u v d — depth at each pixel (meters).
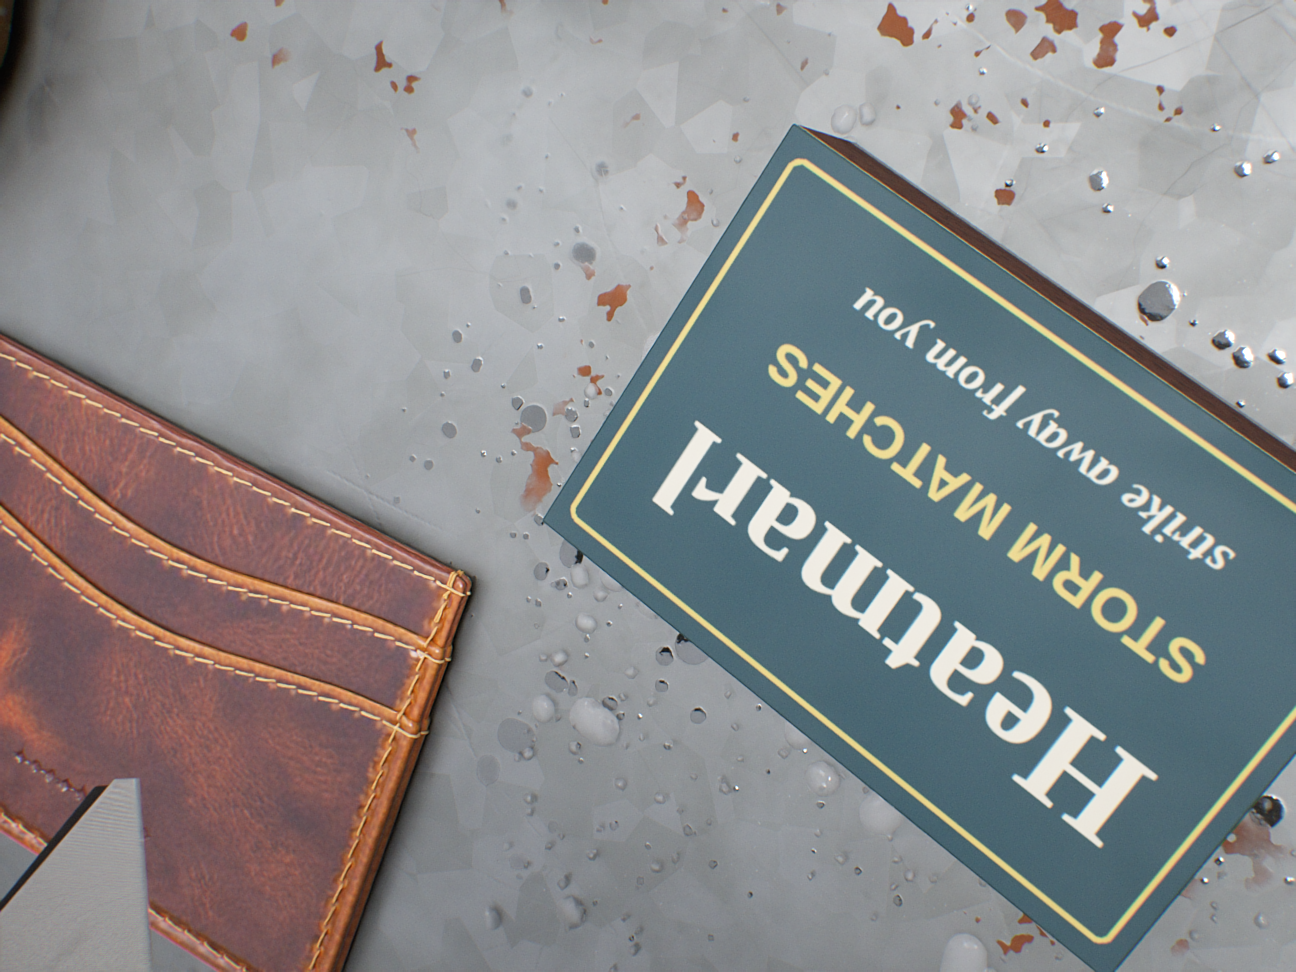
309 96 0.251
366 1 0.246
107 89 0.264
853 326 0.198
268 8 0.252
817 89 0.222
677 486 0.208
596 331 0.237
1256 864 0.210
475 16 0.240
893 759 0.201
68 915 0.130
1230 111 0.203
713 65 0.227
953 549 0.196
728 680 0.234
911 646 0.199
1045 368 0.190
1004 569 0.194
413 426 0.249
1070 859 0.194
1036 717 0.194
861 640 0.201
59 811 0.273
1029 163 0.213
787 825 0.232
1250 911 0.210
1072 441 0.190
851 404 0.199
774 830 0.233
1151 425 0.186
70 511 0.267
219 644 0.258
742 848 0.235
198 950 0.265
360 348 0.251
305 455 0.257
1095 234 0.210
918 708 0.199
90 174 0.267
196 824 0.262
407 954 0.257
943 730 0.198
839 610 0.202
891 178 0.207
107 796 0.161
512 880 0.249
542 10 0.236
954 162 0.216
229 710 0.258
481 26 0.239
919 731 0.199
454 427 0.247
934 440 0.196
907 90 0.218
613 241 0.235
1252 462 0.183
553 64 0.236
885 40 0.218
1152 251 0.208
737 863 0.236
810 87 0.222
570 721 0.244
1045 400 0.191
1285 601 0.183
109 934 0.126
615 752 0.241
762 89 0.225
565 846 0.246
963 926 0.224
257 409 0.259
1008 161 0.214
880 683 0.201
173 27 0.259
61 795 0.272
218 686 0.258
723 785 0.236
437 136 0.244
